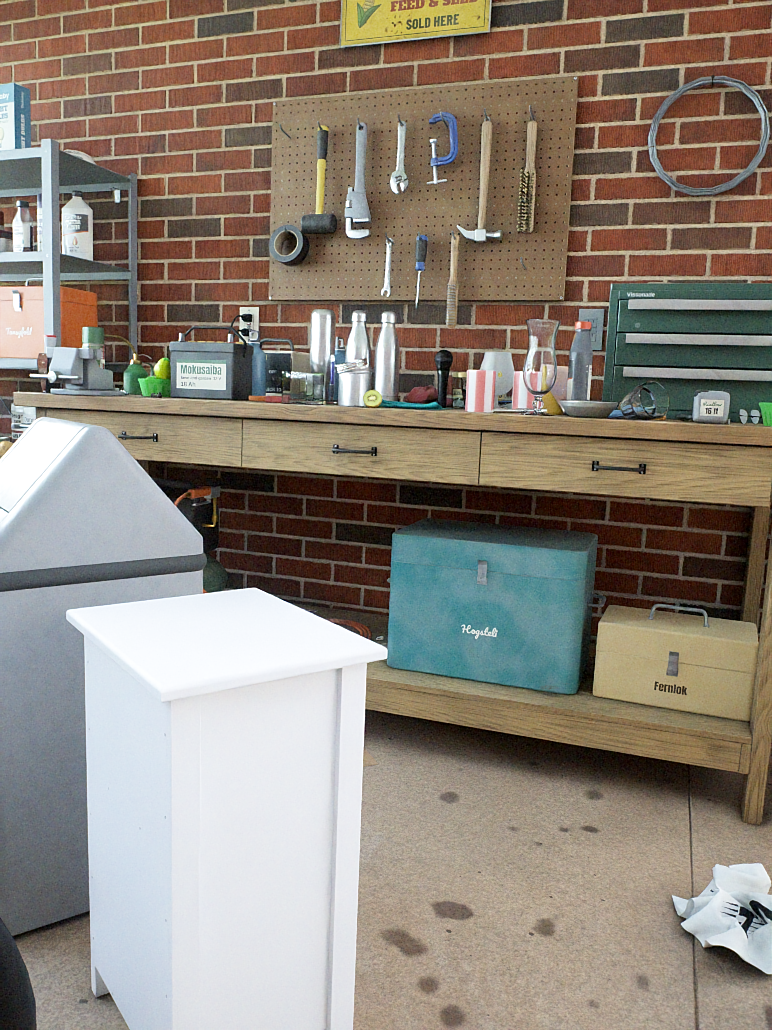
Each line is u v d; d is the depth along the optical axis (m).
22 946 1.340
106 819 1.130
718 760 1.836
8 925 1.335
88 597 1.339
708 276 2.247
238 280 2.722
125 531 1.360
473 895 1.530
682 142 2.223
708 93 2.187
